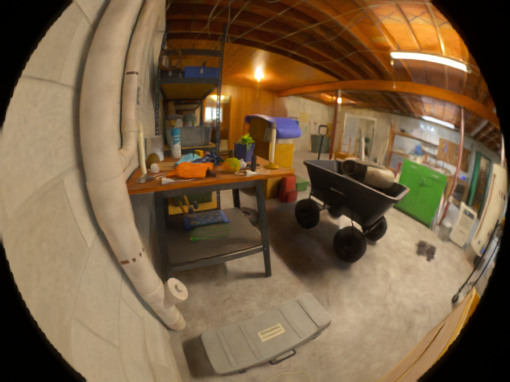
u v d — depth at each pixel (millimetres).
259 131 2355
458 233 786
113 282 306
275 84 4385
